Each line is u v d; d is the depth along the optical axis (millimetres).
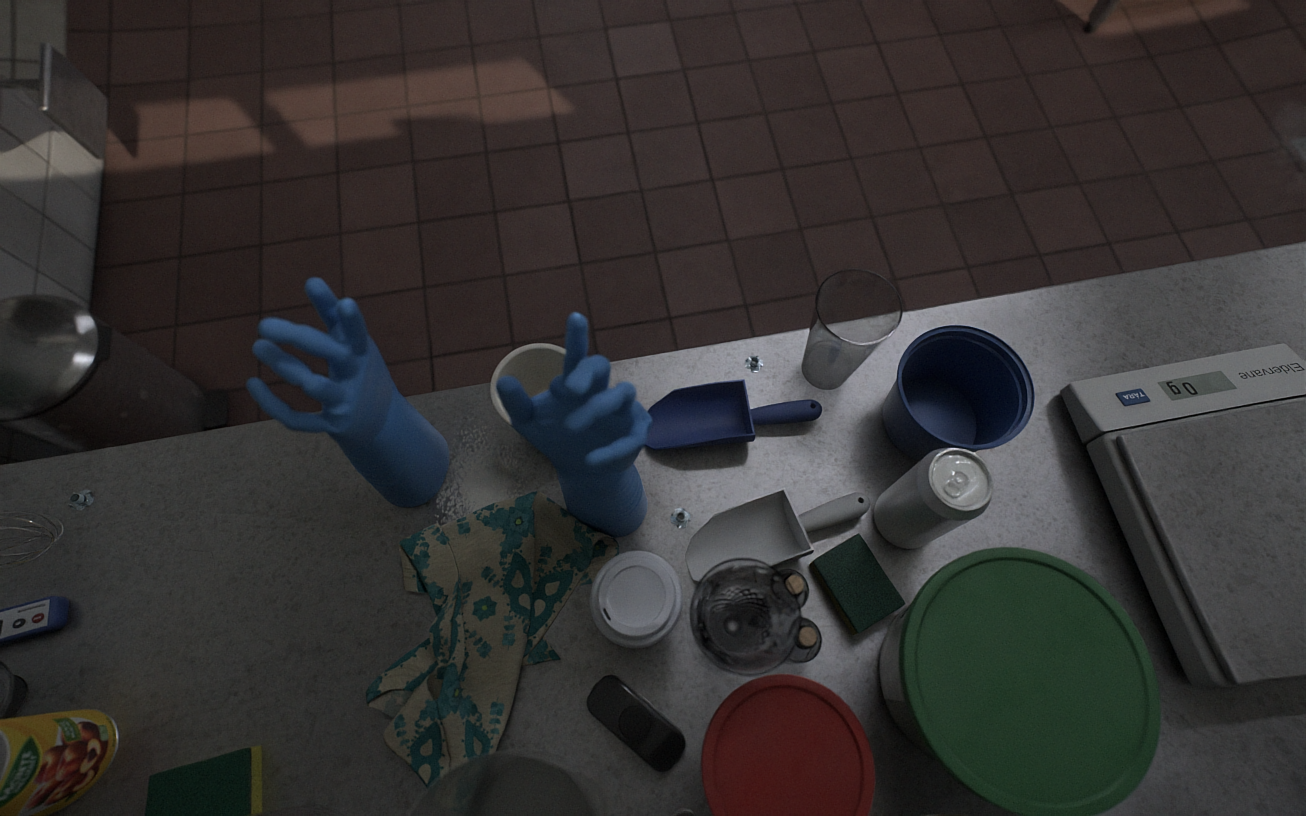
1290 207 2024
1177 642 713
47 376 1319
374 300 1851
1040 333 863
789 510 747
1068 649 592
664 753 660
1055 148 2087
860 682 713
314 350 501
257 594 731
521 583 720
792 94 2141
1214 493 727
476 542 748
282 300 1845
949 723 569
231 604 727
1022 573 614
